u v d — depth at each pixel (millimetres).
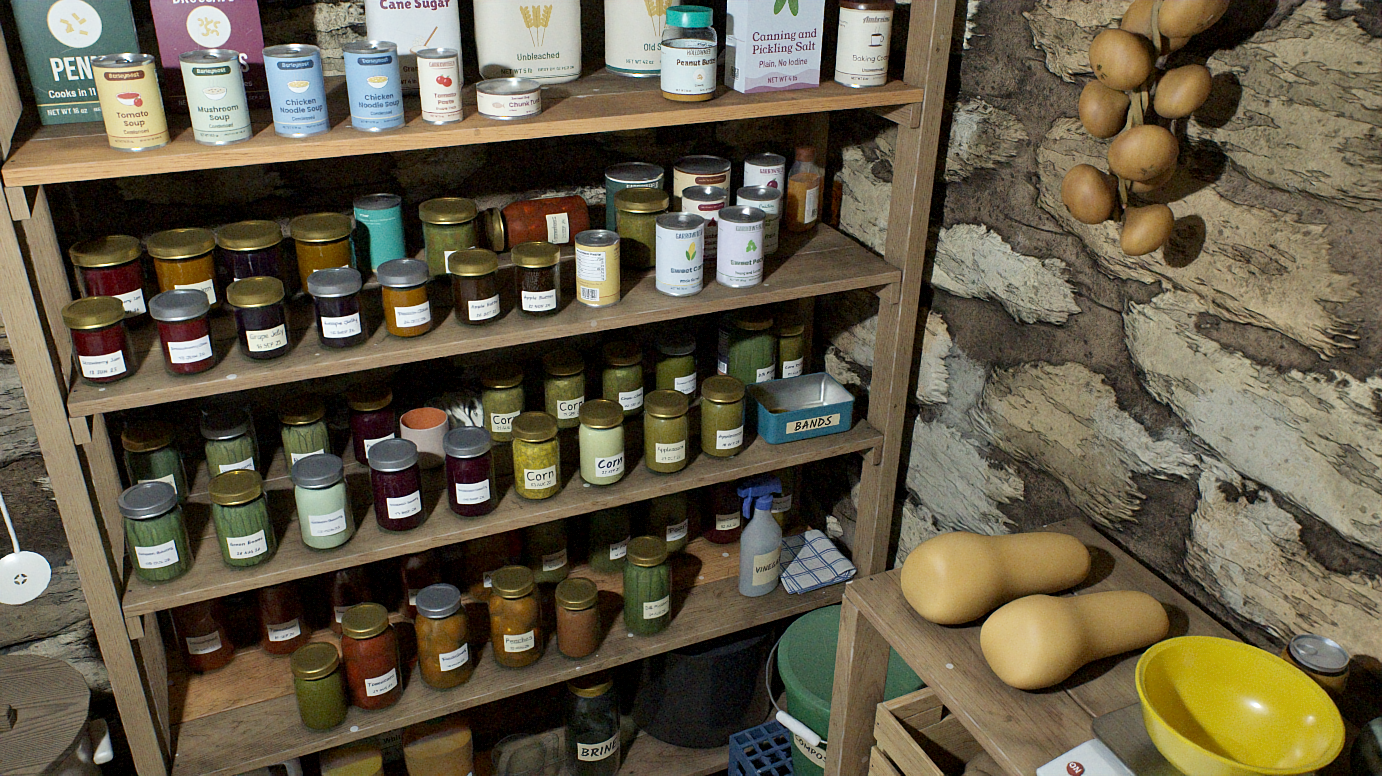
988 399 1812
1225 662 1161
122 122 1292
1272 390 1314
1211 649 1161
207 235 1582
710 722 2188
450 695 1856
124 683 1570
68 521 1436
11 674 1681
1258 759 1116
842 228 2146
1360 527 1245
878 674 1512
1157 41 1219
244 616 2026
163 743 1692
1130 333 1521
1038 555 1383
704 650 2110
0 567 1464
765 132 2119
